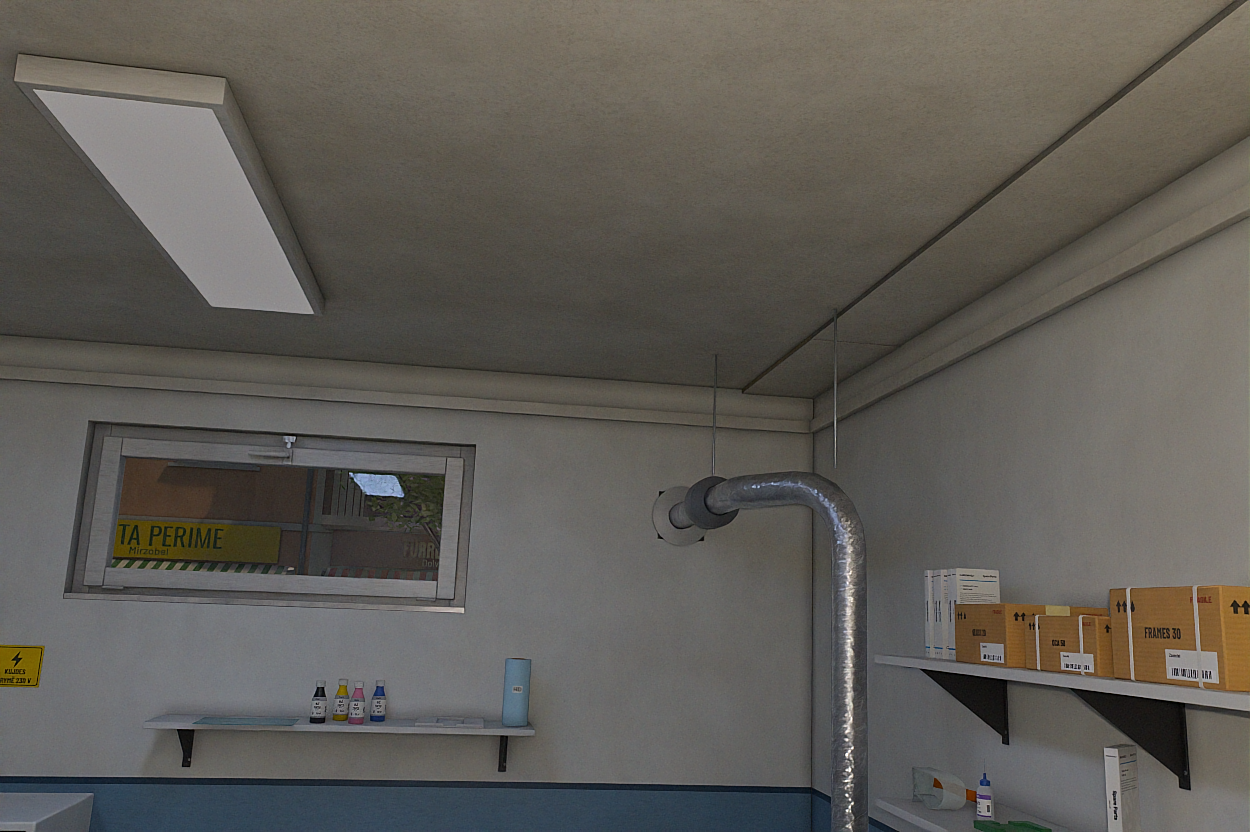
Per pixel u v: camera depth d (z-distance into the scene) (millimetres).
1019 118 1658
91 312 3009
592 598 3449
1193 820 1685
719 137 1760
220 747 3197
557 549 3461
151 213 2087
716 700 3451
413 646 3335
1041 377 2217
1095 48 1454
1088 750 1969
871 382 3165
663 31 1451
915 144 1759
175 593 3313
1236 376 1654
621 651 3432
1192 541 1727
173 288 2744
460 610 3380
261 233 2172
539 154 1853
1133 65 1494
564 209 2099
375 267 2506
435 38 1493
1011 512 2301
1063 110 1628
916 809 2151
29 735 3124
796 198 1999
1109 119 1626
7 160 1981
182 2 1433
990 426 2420
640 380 3582
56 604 3200
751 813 3402
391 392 3471
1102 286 2002
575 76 1581
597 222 2161
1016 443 2299
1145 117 1616
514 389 3537
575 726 3367
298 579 3357
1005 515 2325
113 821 3117
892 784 2823
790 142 1769
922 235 2162
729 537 3558
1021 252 2203
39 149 1925
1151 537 1829
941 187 1925
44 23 1502
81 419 3308
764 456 3629
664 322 2870
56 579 3212
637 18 1422
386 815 3233
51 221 2292
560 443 3527
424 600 3397
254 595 3347
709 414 3626
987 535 2399
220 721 3037
